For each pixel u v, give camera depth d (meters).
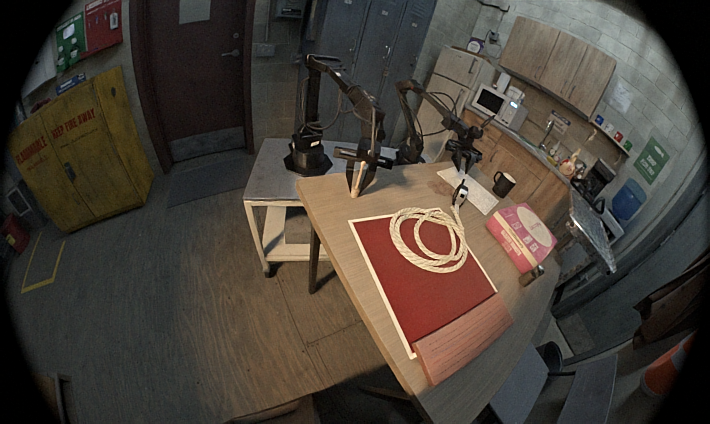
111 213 0.923
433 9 1.009
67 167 0.435
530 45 1.021
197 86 1.183
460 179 0.762
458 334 0.319
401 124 2.500
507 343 0.332
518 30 1.030
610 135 0.768
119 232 0.915
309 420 0.295
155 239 1.004
